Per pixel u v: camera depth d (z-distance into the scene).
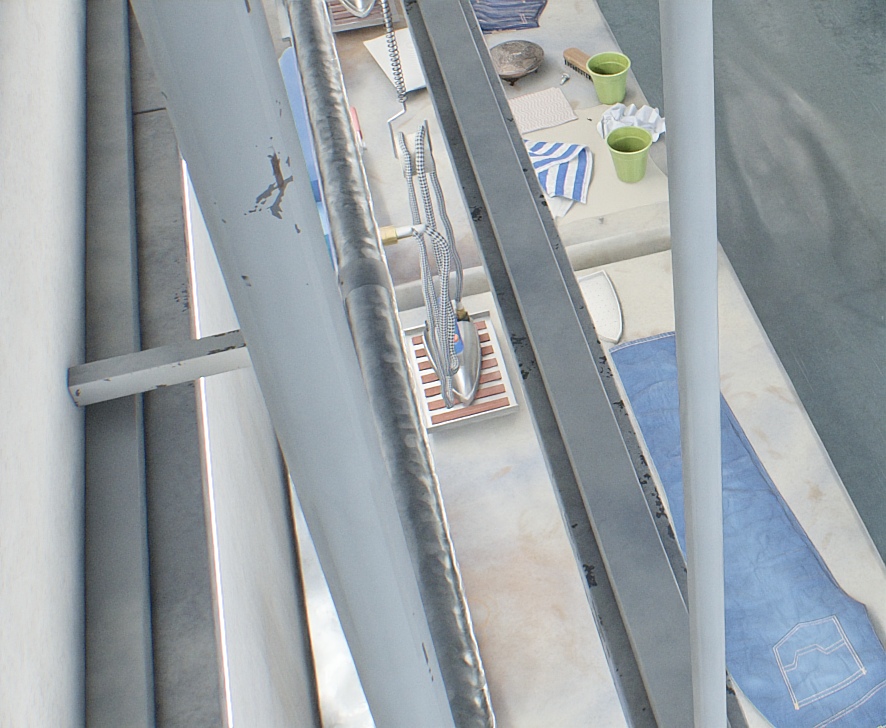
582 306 1.456
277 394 0.309
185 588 1.303
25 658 1.053
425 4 1.846
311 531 0.349
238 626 2.079
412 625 0.377
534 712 2.405
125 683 1.197
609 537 1.200
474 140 1.623
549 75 3.864
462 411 2.851
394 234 2.049
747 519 2.711
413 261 3.275
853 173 4.926
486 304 3.169
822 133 5.102
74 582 1.240
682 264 0.691
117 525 1.322
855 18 5.700
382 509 0.345
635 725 1.098
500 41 3.989
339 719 2.702
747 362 3.045
